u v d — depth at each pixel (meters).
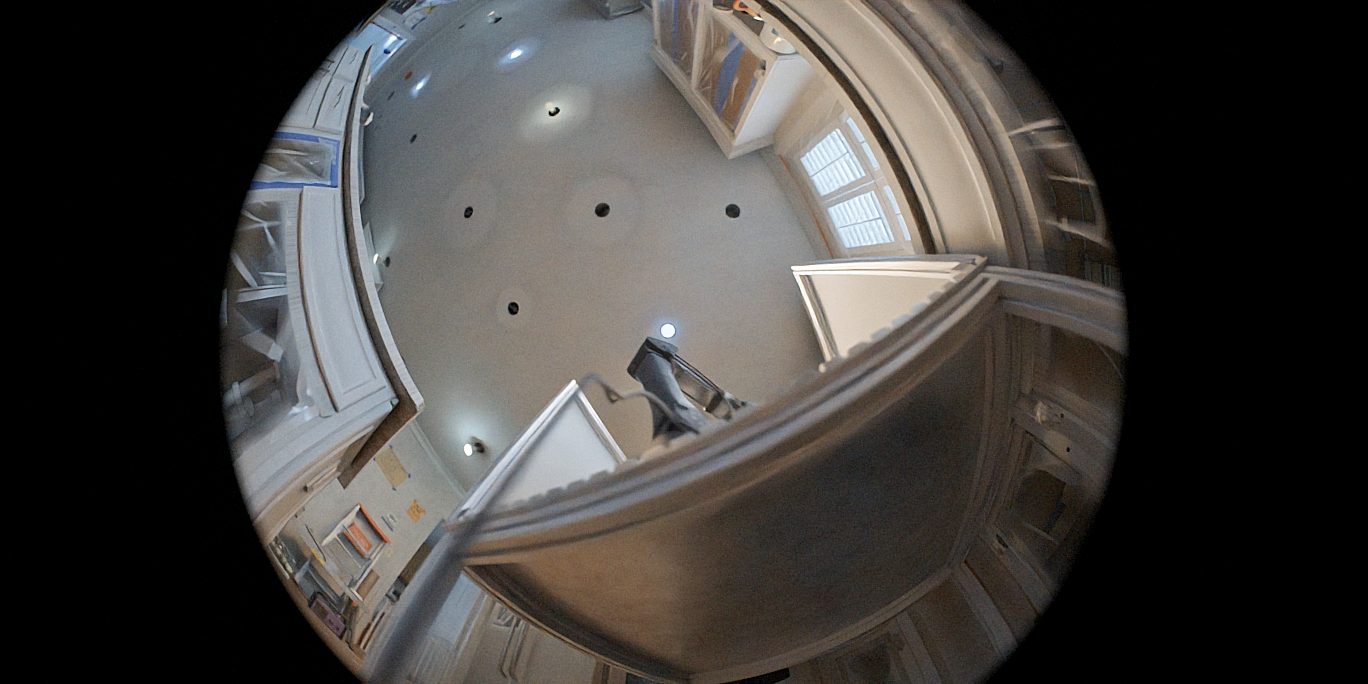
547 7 1.201
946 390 0.253
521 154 1.724
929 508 0.305
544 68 1.498
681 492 0.223
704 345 2.091
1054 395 0.150
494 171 1.746
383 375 0.425
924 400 0.255
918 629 0.346
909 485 0.287
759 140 1.555
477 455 2.347
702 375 0.620
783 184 1.786
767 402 0.255
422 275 1.928
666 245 1.926
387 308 1.986
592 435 1.001
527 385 2.165
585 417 1.021
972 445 0.279
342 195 0.315
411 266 1.901
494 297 1.996
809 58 0.309
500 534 0.255
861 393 0.205
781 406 0.253
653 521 0.233
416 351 2.096
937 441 0.271
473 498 0.389
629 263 1.954
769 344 2.090
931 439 0.269
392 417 0.463
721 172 1.797
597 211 1.929
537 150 1.724
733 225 1.891
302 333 0.207
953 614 0.289
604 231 1.898
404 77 1.198
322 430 0.217
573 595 0.334
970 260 0.237
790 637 0.401
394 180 1.655
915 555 0.343
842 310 0.773
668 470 0.252
